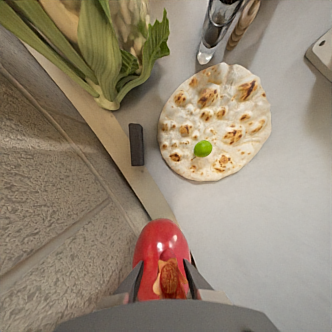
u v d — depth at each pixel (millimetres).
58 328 62
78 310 103
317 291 157
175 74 199
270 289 164
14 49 208
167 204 249
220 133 200
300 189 202
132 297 87
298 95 199
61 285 99
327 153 207
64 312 97
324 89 198
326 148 207
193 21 189
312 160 208
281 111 203
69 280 103
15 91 158
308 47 190
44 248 100
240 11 186
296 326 149
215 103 192
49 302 93
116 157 235
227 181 226
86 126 242
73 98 218
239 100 190
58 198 120
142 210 266
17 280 87
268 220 196
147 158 230
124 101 212
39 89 193
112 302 73
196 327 53
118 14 100
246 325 56
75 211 126
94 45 91
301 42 190
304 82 196
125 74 130
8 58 185
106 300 75
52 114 180
